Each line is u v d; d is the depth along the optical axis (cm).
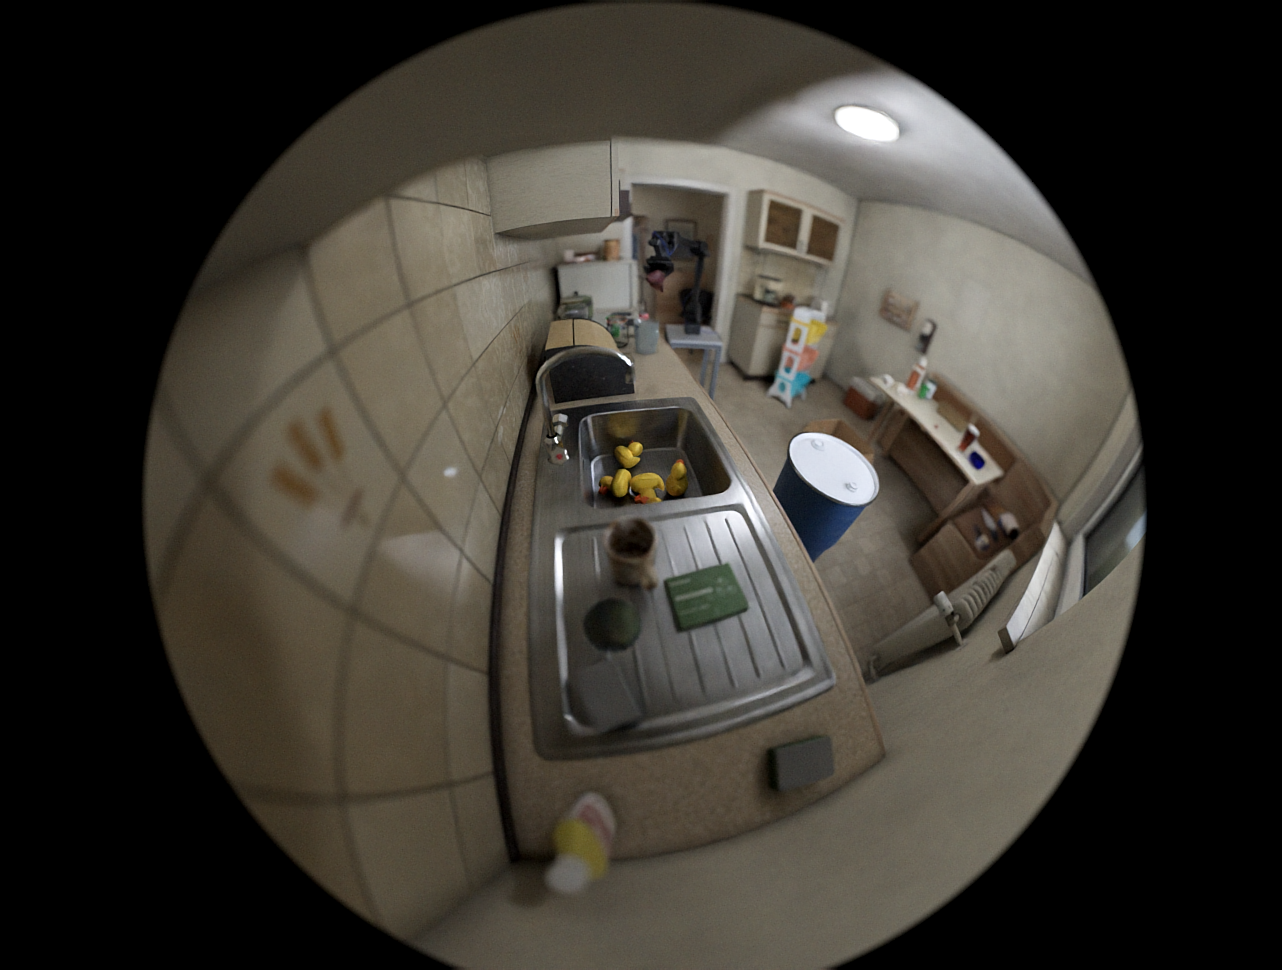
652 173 148.0
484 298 45.4
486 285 45.4
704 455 77.3
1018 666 14.2
